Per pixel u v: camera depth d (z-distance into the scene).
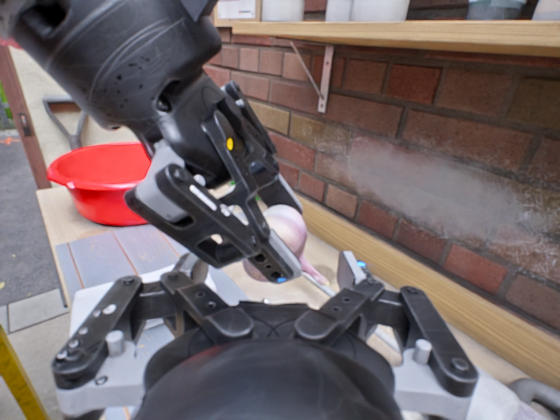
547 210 0.471
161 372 0.093
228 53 1.022
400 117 0.617
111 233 0.777
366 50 0.638
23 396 0.868
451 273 0.621
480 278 0.576
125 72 0.118
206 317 0.108
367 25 0.409
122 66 0.117
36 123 1.120
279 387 0.059
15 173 2.831
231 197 0.157
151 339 0.513
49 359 1.264
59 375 0.090
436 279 0.602
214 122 0.147
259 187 0.225
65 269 0.646
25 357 1.263
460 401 0.099
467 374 0.099
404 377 0.106
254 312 0.125
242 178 0.152
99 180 0.971
